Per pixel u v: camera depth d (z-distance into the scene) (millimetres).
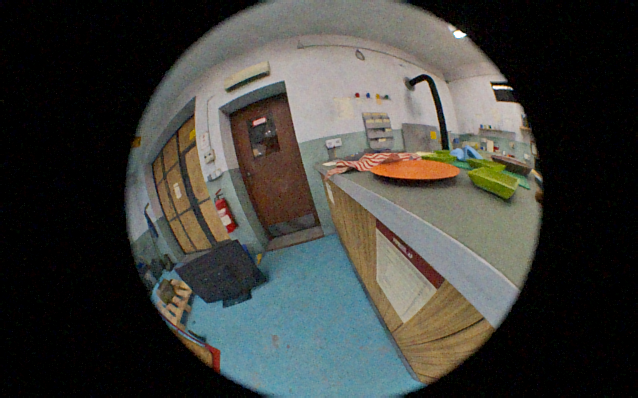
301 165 1555
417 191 140
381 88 1161
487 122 799
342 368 227
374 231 322
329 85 1045
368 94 1147
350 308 677
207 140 864
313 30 553
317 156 1292
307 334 498
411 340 150
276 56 723
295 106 1058
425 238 85
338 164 425
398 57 954
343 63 950
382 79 1112
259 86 853
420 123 1441
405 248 188
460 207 81
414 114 1373
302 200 1731
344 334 482
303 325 572
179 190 1096
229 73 616
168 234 973
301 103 1061
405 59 988
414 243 101
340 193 621
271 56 703
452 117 1565
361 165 327
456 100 1310
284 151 1472
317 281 977
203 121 751
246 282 805
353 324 547
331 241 1501
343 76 1027
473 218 61
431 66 1058
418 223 92
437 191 124
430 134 1510
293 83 948
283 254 1408
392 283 261
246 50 512
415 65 1047
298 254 1375
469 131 1349
